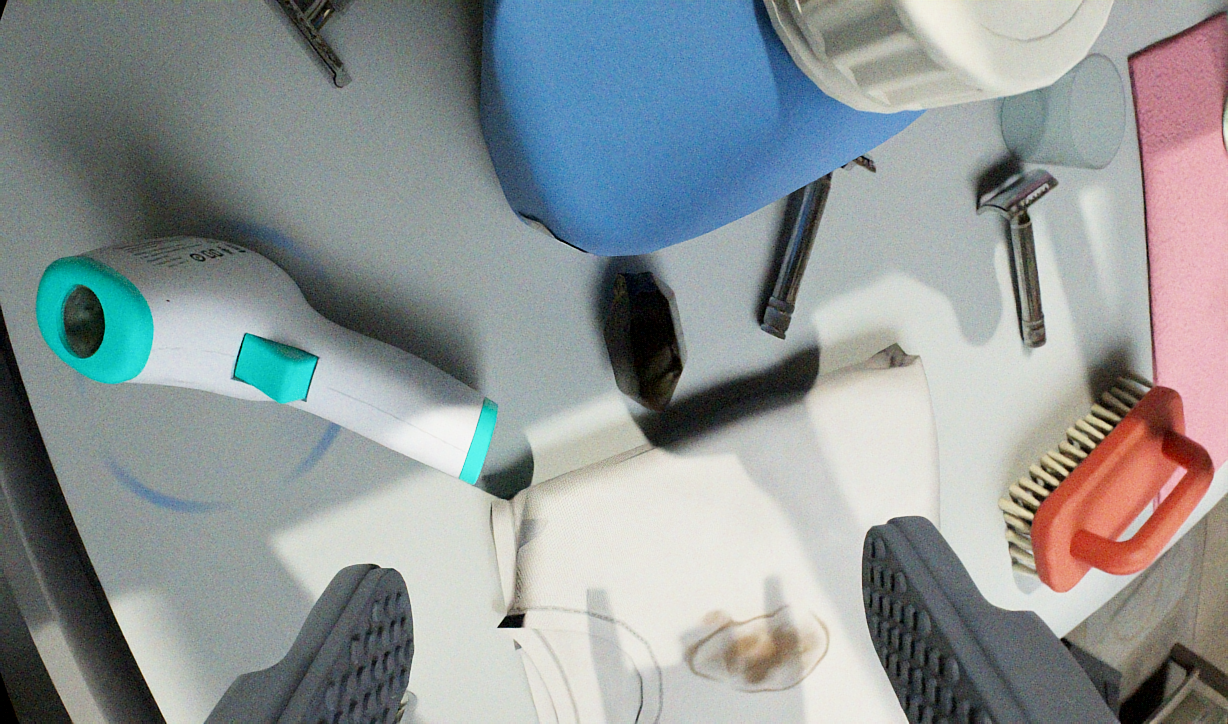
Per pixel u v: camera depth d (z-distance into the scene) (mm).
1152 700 1881
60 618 245
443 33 255
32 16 206
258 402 259
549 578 296
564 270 286
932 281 342
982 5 61
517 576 291
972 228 344
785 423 310
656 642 322
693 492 307
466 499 291
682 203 108
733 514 316
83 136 222
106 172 227
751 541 324
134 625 257
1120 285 388
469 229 271
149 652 261
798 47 81
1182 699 1725
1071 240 368
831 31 73
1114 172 371
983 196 343
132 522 251
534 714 319
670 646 324
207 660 269
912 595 85
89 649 260
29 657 505
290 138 246
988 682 67
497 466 292
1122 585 444
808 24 74
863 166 291
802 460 318
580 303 290
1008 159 344
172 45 227
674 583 317
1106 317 388
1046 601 417
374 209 259
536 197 132
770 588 334
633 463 293
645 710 328
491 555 299
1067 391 388
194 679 269
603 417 303
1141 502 369
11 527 231
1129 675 1794
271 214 248
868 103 85
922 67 65
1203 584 1859
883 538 96
